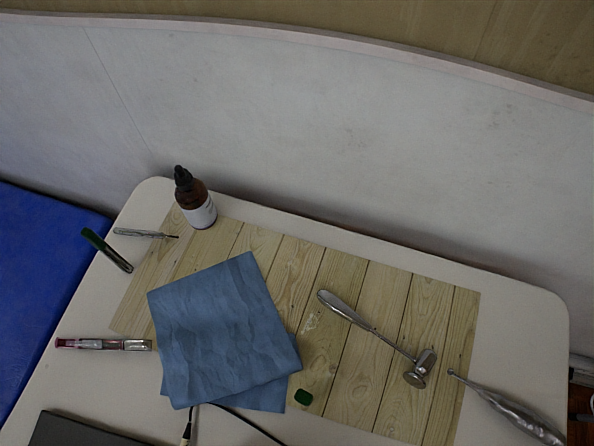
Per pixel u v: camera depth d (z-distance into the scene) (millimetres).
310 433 418
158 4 337
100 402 440
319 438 414
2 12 389
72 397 442
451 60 290
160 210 582
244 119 455
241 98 422
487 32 262
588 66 251
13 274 830
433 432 406
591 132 292
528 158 351
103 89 480
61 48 423
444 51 293
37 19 382
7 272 833
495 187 410
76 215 910
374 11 283
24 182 1007
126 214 582
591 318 619
